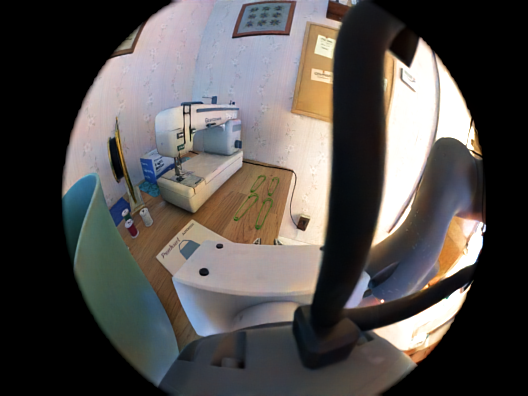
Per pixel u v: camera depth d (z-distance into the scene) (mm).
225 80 523
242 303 56
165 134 221
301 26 278
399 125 428
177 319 134
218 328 58
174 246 249
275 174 628
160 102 390
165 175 334
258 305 55
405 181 570
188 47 312
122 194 328
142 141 383
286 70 458
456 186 60
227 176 496
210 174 379
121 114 197
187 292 53
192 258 75
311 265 83
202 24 233
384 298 205
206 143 486
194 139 756
